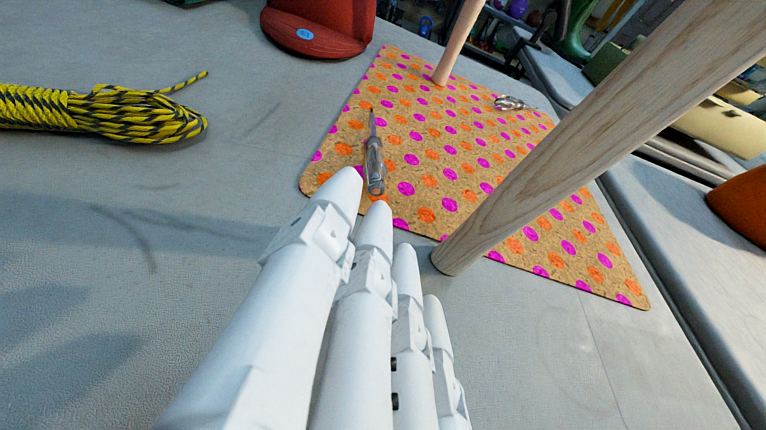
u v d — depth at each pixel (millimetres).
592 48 3106
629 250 283
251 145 200
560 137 96
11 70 173
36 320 105
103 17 237
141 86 201
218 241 147
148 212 145
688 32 66
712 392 197
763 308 297
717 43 64
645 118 79
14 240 119
